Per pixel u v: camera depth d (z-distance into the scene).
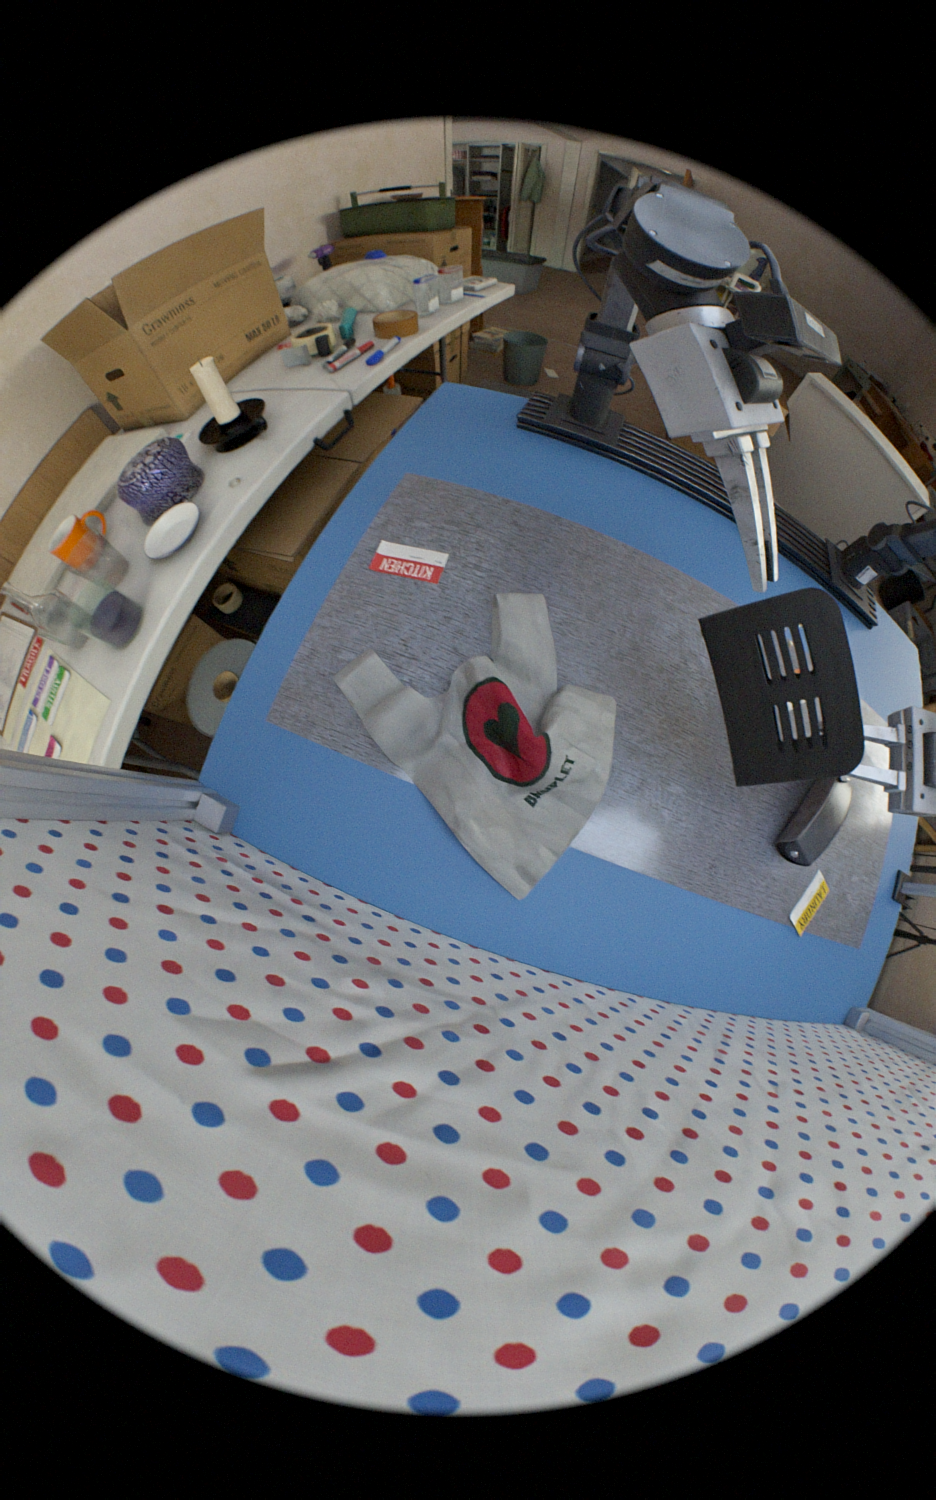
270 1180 0.068
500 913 0.424
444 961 0.344
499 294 0.565
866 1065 0.209
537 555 0.473
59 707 0.410
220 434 0.436
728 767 0.442
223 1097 0.096
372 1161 0.096
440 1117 0.136
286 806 0.437
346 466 0.682
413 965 0.309
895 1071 0.169
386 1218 0.069
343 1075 0.143
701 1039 0.300
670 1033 0.306
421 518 0.480
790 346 0.057
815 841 0.369
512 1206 0.086
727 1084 0.205
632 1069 0.223
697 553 0.481
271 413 0.474
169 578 0.432
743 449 0.139
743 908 0.421
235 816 0.430
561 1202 0.089
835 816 0.366
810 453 0.900
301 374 0.491
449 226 0.441
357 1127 0.112
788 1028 0.361
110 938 0.140
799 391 0.679
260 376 0.497
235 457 0.460
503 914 0.424
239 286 0.285
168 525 0.432
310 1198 0.067
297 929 0.281
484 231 1.568
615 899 0.426
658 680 0.454
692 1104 0.176
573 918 0.423
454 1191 0.090
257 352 0.493
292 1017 0.171
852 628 0.474
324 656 0.457
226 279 0.244
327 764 0.443
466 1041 0.215
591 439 0.467
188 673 0.977
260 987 0.183
